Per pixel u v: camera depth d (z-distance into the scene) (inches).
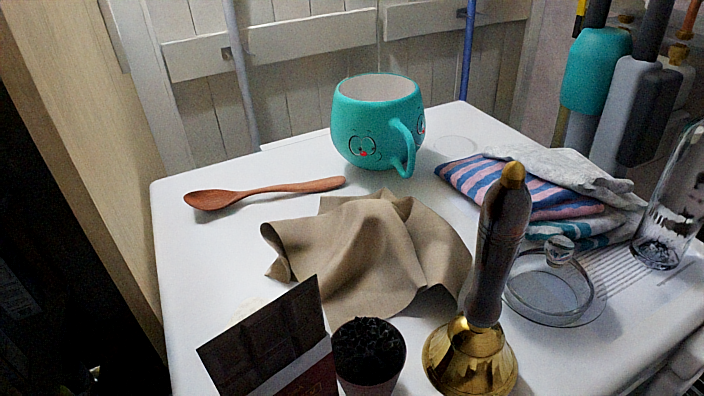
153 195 20.57
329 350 9.04
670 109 21.95
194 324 13.92
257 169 21.99
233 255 16.65
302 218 17.16
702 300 13.43
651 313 13.19
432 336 12.74
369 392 10.23
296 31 36.96
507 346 11.93
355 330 10.83
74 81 13.59
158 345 16.09
